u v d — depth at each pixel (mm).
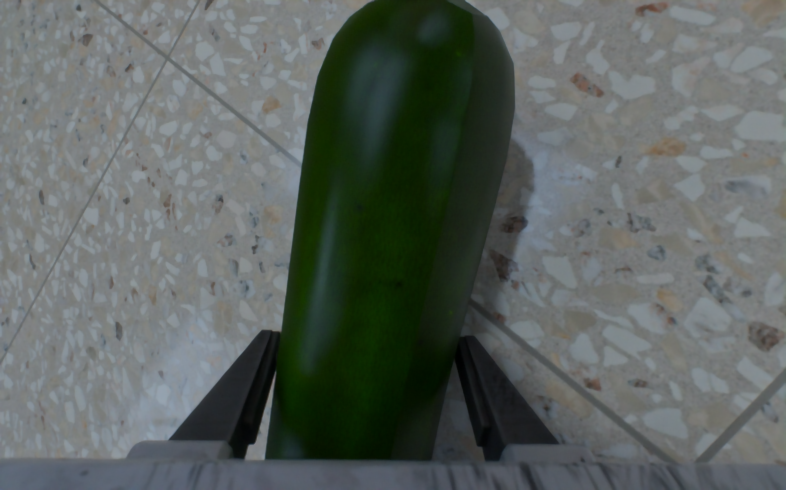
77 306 190
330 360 79
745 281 88
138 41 194
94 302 185
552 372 102
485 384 88
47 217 210
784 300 85
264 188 149
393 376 78
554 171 107
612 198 100
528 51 114
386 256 74
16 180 229
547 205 107
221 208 157
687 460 88
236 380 84
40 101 228
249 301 146
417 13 68
